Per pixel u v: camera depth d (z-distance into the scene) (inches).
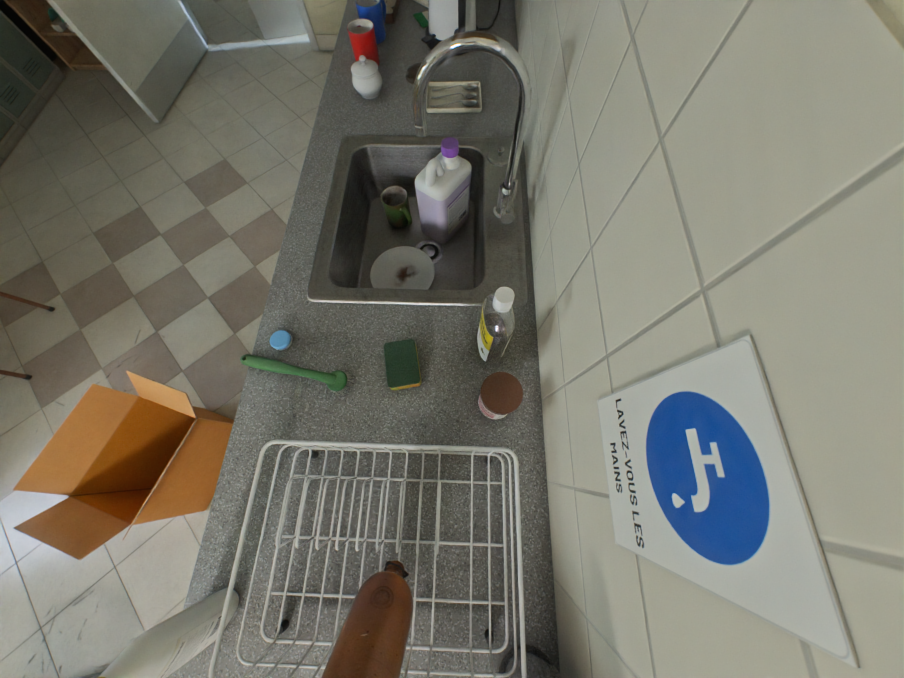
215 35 104.07
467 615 20.19
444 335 27.03
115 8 75.84
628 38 13.17
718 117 8.40
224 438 53.48
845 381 5.49
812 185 6.10
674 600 9.54
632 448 11.85
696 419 8.74
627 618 12.04
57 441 42.34
